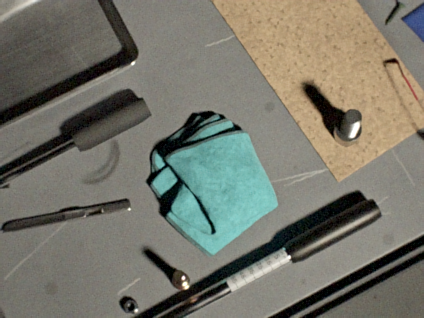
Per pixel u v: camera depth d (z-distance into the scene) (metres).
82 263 1.111
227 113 1.153
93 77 1.155
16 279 1.108
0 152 1.145
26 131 1.151
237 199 1.089
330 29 1.174
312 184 1.130
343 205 1.123
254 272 1.084
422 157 1.135
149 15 1.185
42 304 1.100
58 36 1.169
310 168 1.134
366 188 1.127
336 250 1.110
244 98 1.157
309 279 1.102
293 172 1.134
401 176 1.130
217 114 1.144
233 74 1.165
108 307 1.098
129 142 1.146
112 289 1.103
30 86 1.153
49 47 1.165
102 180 1.135
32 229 1.122
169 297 1.100
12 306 1.100
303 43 1.170
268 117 1.151
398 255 1.449
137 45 1.176
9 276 1.109
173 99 1.158
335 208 1.122
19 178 1.137
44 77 1.156
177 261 1.110
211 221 1.091
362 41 1.169
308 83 1.157
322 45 1.169
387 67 1.160
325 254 1.109
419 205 1.121
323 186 1.129
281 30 1.174
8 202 1.130
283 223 1.119
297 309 1.432
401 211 1.120
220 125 1.130
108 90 1.162
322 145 1.138
